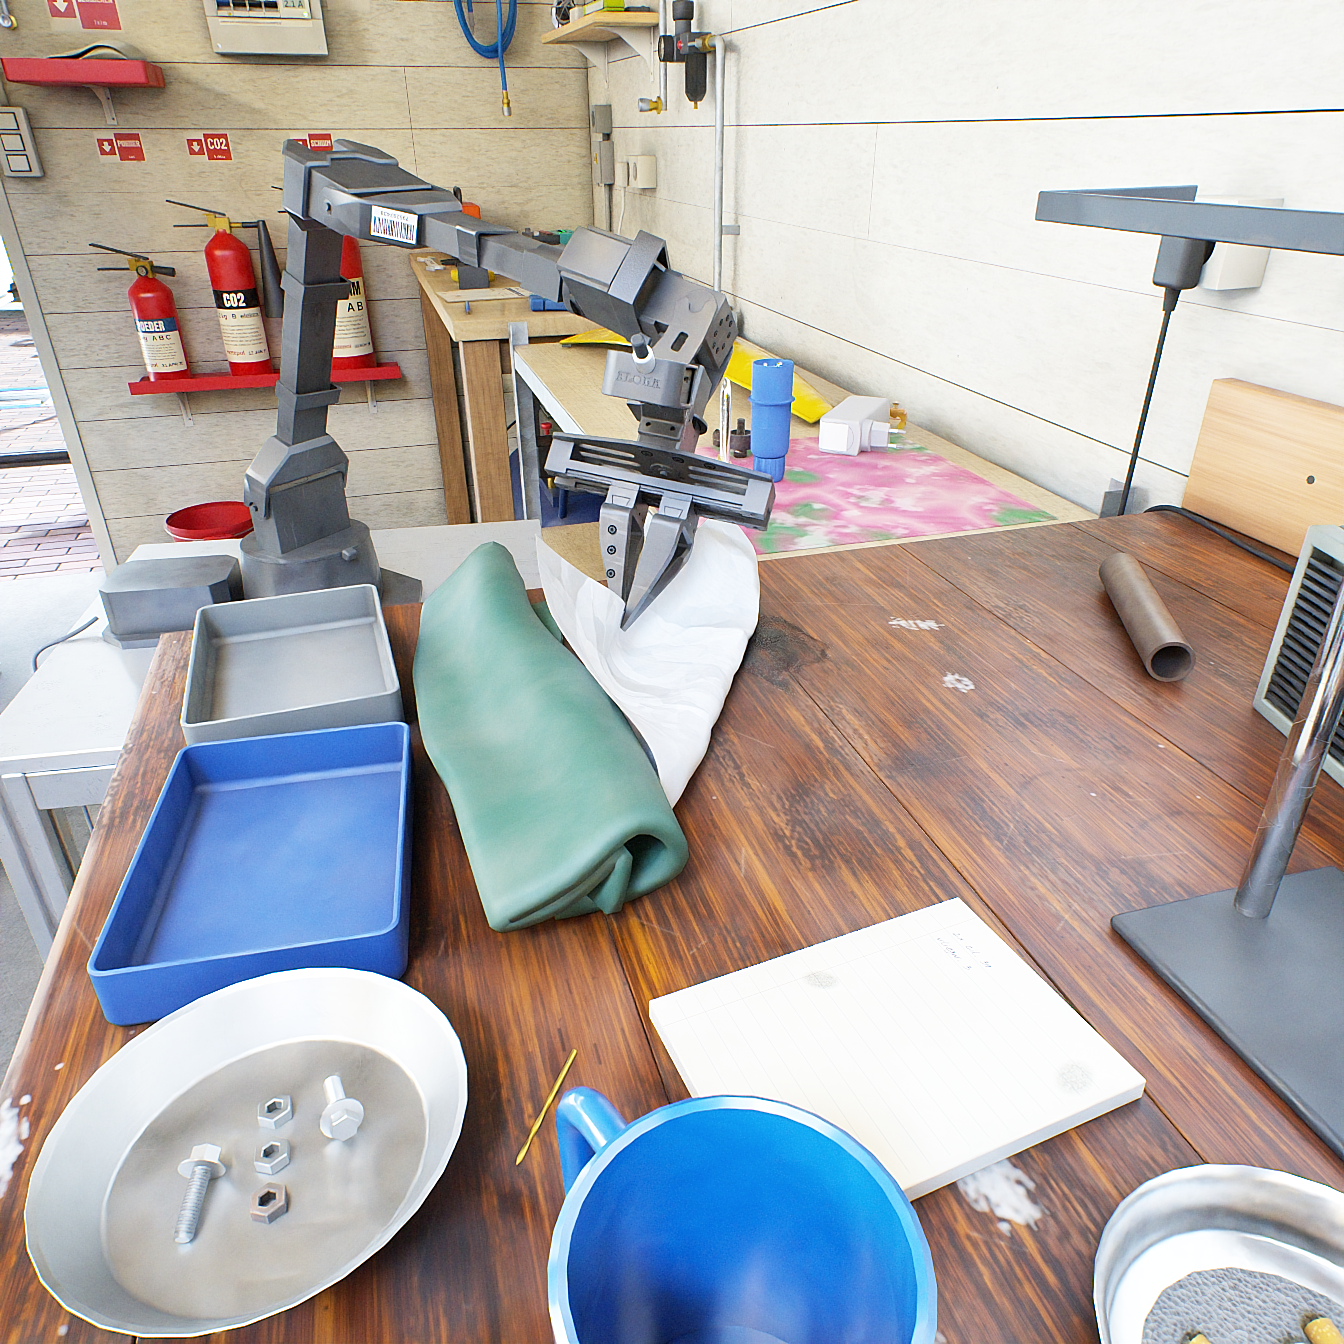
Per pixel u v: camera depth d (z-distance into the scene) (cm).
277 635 69.1
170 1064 34.9
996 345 117.3
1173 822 50.2
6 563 321.3
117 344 279.4
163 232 270.7
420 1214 32.4
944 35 118.8
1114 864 47.3
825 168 152.3
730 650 64.0
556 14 245.3
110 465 292.8
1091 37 96.5
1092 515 101.3
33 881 85.8
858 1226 24.2
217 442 298.0
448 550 118.5
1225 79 82.9
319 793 52.6
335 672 64.4
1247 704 60.3
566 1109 26.7
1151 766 54.5
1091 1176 33.4
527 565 114.2
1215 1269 30.4
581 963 42.0
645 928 43.8
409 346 300.9
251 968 39.0
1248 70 80.8
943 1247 31.3
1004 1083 35.5
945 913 43.2
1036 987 39.4
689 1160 25.4
